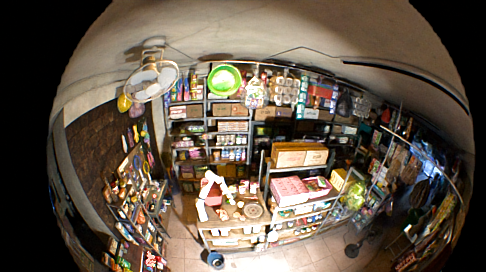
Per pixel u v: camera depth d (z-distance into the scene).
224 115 2.644
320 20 0.383
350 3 0.171
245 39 0.876
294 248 2.385
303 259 2.159
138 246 1.131
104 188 0.929
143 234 1.362
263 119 2.894
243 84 2.251
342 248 2.284
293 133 3.144
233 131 2.824
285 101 1.659
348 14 0.247
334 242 2.446
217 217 1.807
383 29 0.213
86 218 0.655
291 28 0.564
